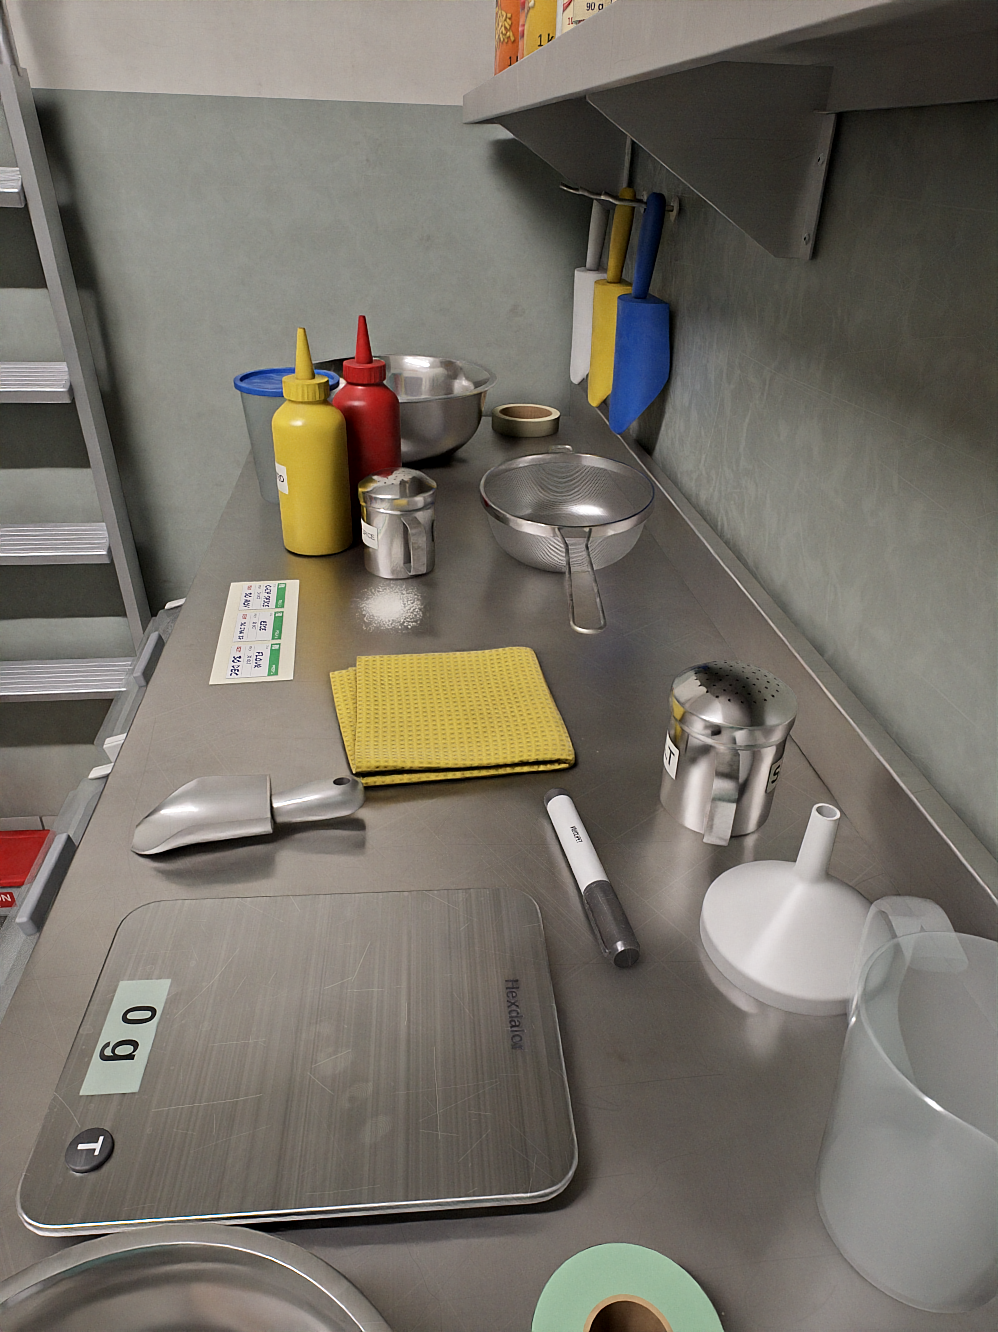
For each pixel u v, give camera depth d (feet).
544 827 1.849
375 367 3.025
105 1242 0.926
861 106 1.879
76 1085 1.252
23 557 4.451
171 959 1.449
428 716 2.128
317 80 3.929
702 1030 1.431
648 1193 1.204
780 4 0.784
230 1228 0.942
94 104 3.876
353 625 2.598
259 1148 1.182
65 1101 1.231
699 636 2.605
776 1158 1.252
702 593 2.761
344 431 2.906
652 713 2.239
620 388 3.350
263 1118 1.218
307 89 3.941
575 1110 1.305
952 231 1.621
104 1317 0.940
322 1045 1.320
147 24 3.760
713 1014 1.458
